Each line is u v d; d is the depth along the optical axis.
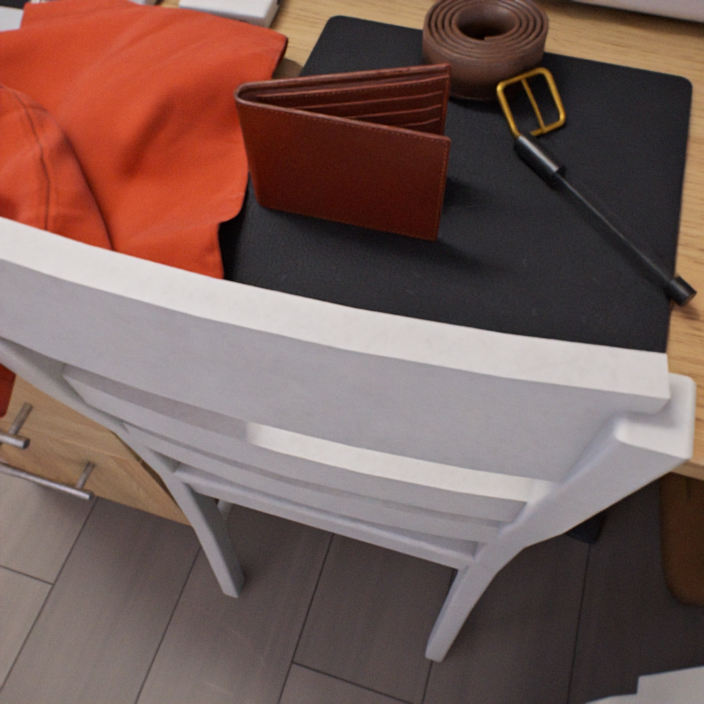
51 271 0.239
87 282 0.236
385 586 1.007
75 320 0.269
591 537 1.009
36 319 0.285
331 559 1.028
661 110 0.435
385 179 0.353
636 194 0.401
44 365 0.391
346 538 1.043
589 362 0.216
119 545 1.045
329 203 0.382
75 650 0.973
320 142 0.343
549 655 0.956
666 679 0.355
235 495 0.628
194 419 0.393
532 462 0.274
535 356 0.218
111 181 0.409
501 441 0.260
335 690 0.941
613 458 0.232
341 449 0.382
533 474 0.286
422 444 0.279
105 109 0.399
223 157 0.423
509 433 0.253
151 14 0.441
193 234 0.367
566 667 0.948
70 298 0.251
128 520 1.064
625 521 1.047
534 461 0.273
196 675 0.954
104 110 0.399
